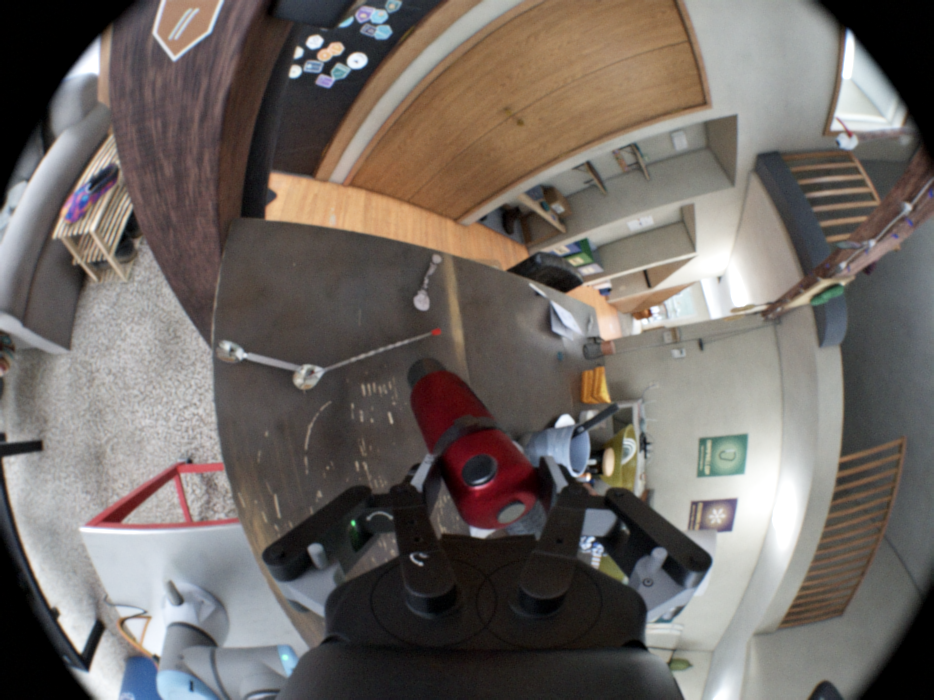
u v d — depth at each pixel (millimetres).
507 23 359
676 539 56
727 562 1489
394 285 448
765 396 1485
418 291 482
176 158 67
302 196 1062
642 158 1441
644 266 2949
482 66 600
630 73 511
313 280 341
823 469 567
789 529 769
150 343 494
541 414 722
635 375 2564
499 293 662
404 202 1588
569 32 366
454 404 171
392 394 421
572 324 879
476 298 597
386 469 391
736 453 1693
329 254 362
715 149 1003
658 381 2373
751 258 1552
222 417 227
